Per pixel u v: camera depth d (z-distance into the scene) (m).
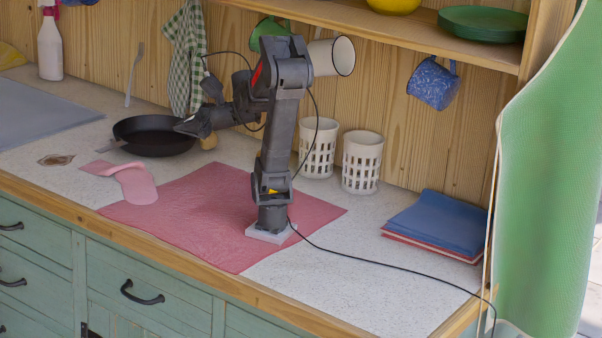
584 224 1.703
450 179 2.099
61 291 2.143
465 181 2.077
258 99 1.905
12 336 2.330
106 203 1.995
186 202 2.027
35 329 2.257
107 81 2.699
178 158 2.254
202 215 1.974
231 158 2.278
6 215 2.187
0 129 2.331
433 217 1.998
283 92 1.718
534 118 1.652
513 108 1.625
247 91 1.963
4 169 2.121
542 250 1.723
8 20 2.892
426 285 1.766
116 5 2.583
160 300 1.922
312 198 2.093
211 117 2.030
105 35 2.646
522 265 1.770
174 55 2.396
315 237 1.918
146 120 2.404
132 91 2.647
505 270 1.791
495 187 2.036
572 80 1.618
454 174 2.089
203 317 1.869
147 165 2.201
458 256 1.858
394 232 1.932
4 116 2.419
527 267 1.763
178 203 2.020
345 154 2.118
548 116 1.645
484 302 1.758
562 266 1.714
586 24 1.584
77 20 2.699
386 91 2.134
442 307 1.695
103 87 2.707
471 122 2.024
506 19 1.840
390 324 1.629
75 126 2.394
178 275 1.877
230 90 2.421
